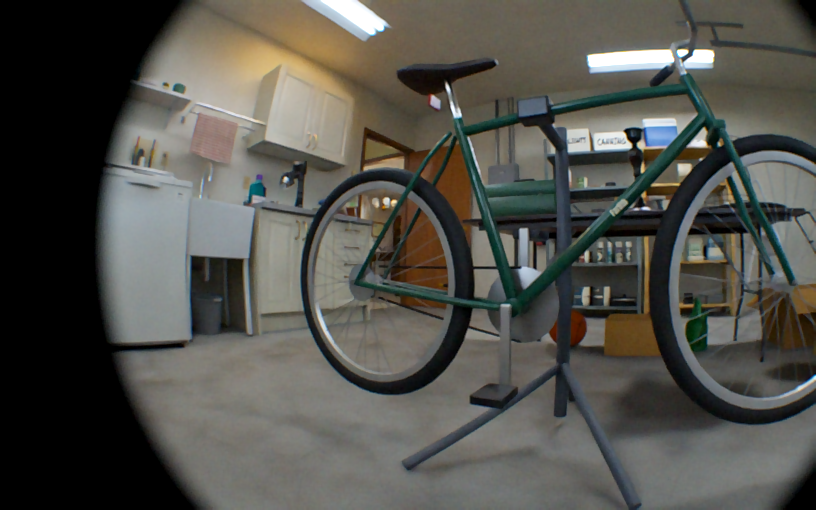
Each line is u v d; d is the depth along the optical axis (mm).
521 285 847
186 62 1687
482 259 4329
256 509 415
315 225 1065
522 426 995
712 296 2930
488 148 4389
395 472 691
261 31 2319
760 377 1097
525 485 655
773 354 1361
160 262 1232
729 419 569
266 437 729
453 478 686
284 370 1373
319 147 2880
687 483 553
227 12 1870
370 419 994
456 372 1609
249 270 2092
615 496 570
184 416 666
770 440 605
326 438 812
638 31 2632
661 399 1106
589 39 2887
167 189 1267
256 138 2369
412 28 2752
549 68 3507
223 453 570
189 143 1887
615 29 2665
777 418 512
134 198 1059
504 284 805
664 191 3384
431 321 3276
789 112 2847
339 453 741
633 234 2176
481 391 678
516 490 636
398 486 630
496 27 2791
